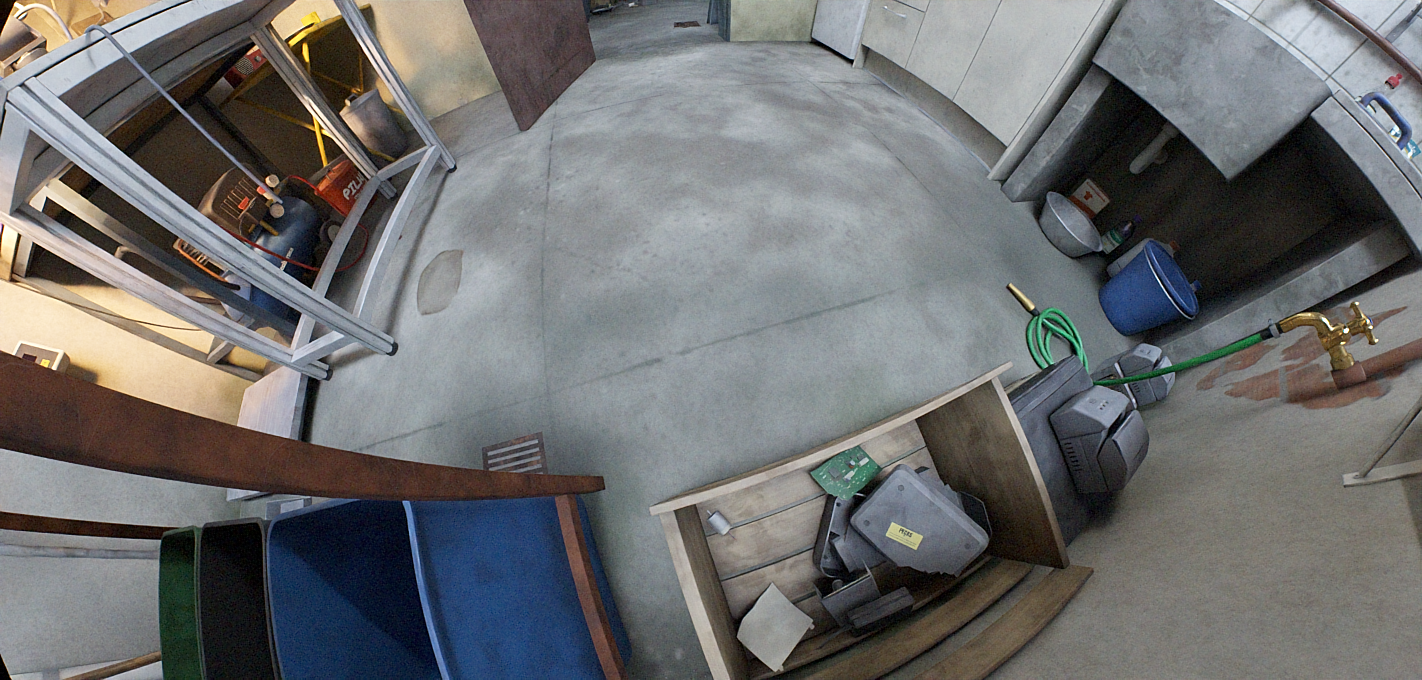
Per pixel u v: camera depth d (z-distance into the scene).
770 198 0.793
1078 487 0.313
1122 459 0.245
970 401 0.397
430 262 0.699
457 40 0.910
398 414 0.514
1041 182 0.802
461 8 0.790
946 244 0.756
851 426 0.547
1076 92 0.499
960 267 0.723
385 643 0.178
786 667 0.325
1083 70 0.478
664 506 0.257
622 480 0.498
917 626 0.306
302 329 0.452
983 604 0.279
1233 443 0.158
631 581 0.427
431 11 0.724
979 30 0.665
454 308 0.633
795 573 0.434
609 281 0.668
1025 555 0.306
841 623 0.369
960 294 0.684
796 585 0.425
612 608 0.389
